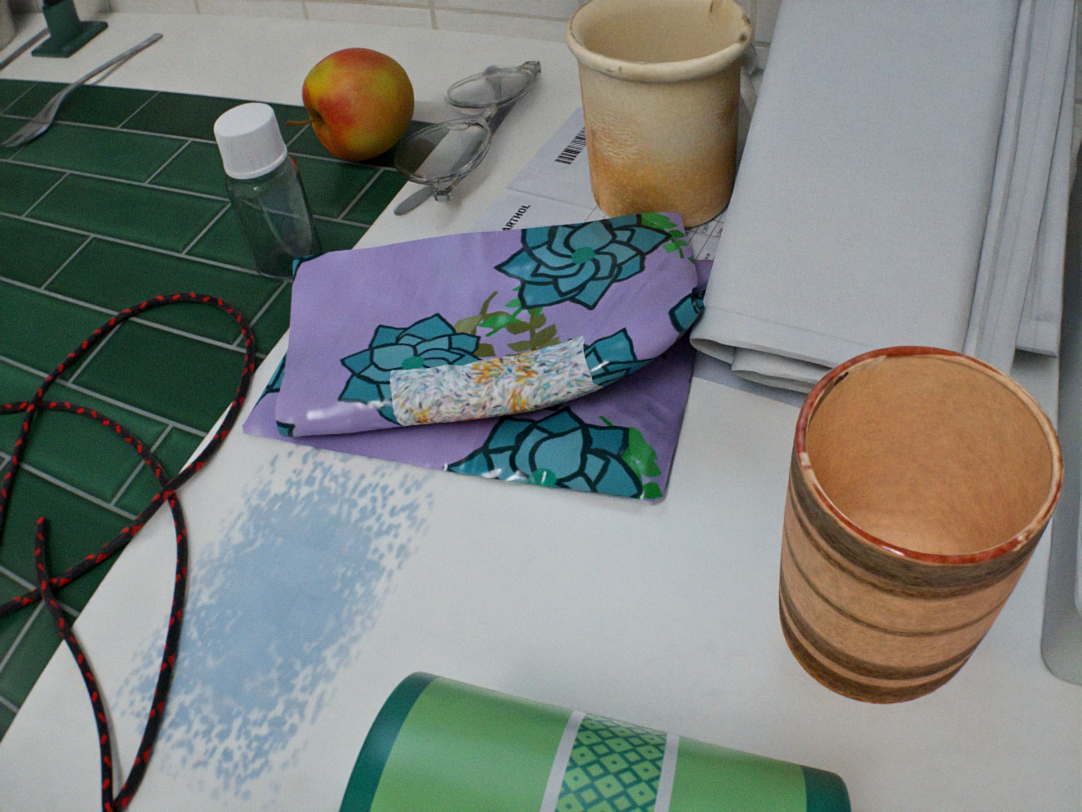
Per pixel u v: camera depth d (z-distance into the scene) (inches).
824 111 14.22
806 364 13.62
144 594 12.79
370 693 11.67
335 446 14.54
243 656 12.05
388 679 11.81
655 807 7.43
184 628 12.36
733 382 15.15
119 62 25.29
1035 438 9.92
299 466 14.41
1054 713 10.76
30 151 22.14
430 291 15.94
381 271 16.33
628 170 16.94
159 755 10.98
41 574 12.61
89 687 11.47
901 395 11.07
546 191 19.04
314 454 14.54
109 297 17.59
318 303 15.95
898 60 14.31
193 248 18.50
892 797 10.27
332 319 15.68
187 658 12.05
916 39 14.31
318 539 13.41
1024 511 10.19
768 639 11.95
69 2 25.91
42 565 12.79
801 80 14.38
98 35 26.99
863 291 13.35
